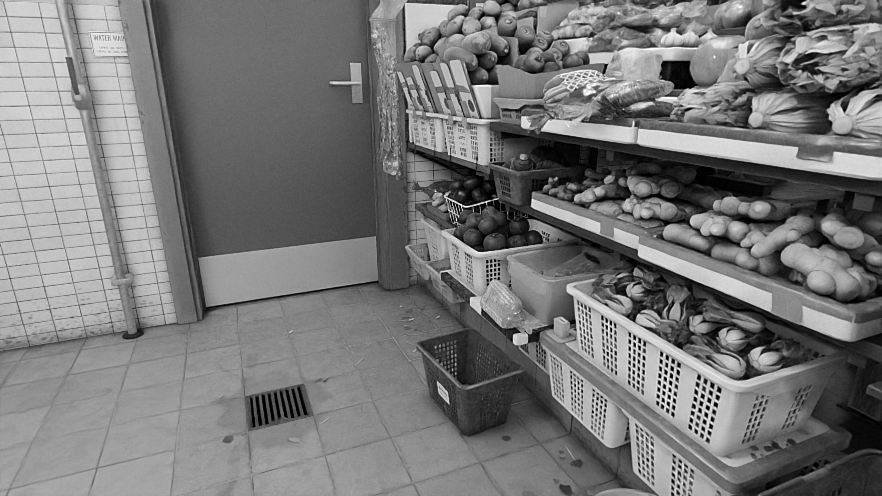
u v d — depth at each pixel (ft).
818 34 2.392
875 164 2.134
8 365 6.386
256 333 7.158
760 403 3.259
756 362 2.997
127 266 7.022
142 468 4.663
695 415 3.196
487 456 4.783
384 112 7.452
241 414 5.413
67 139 6.348
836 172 2.275
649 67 4.290
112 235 6.639
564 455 4.783
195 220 7.508
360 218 8.484
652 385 3.516
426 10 7.509
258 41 7.154
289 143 7.707
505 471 4.598
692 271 3.177
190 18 6.768
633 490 3.375
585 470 4.603
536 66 4.709
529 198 5.141
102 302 7.031
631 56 4.316
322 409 5.486
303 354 6.597
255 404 5.574
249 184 7.655
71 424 5.272
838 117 2.348
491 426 5.160
